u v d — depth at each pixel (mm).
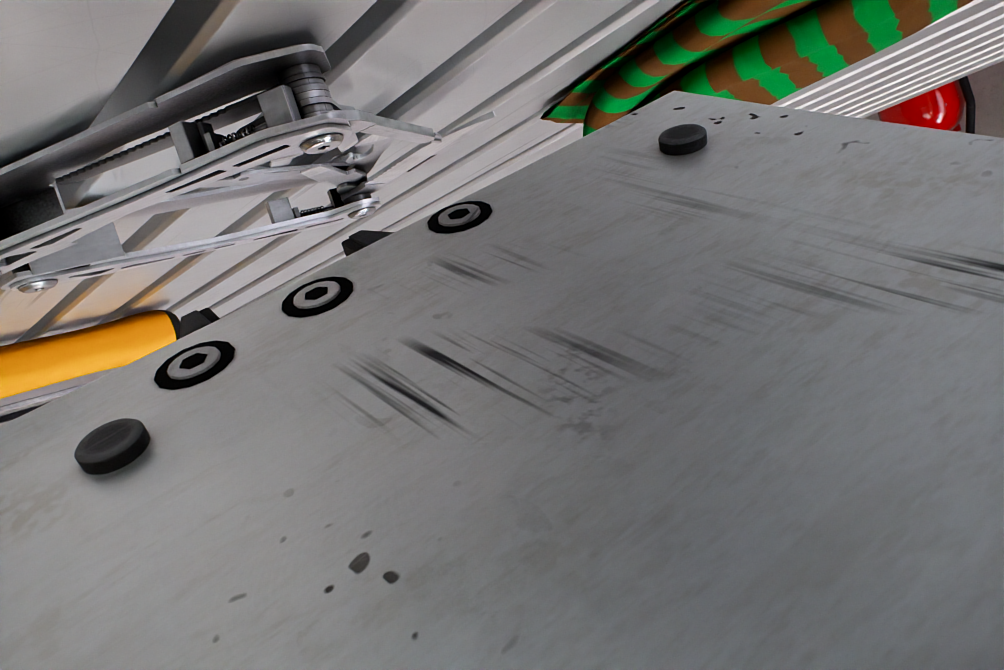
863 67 452
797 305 75
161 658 58
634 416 68
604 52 251
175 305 512
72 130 182
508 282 90
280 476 71
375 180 261
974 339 67
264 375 85
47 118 172
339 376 82
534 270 91
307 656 55
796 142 103
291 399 81
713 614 51
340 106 184
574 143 119
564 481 63
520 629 53
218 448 77
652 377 71
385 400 77
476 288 91
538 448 67
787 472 59
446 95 242
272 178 251
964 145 93
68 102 167
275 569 63
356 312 92
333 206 278
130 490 74
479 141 315
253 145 169
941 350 66
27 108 165
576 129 353
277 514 67
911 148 95
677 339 75
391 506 65
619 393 71
